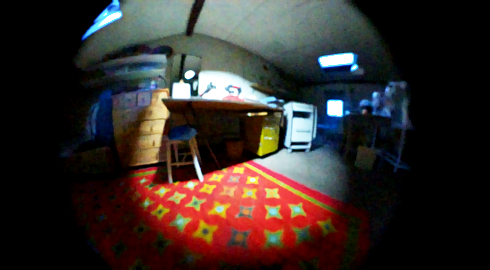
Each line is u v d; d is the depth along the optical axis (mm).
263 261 185
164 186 658
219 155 1471
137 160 822
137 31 392
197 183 768
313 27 669
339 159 966
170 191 614
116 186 436
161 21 501
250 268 161
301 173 844
